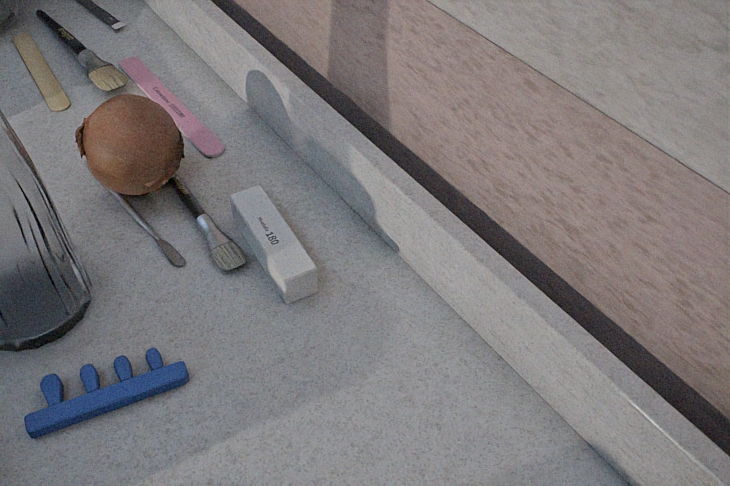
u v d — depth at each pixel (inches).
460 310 18.52
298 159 23.17
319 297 19.20
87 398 16.69
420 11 16.96
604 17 12.65
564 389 16.03
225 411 16.83
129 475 15.75
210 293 19.31
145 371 17.61
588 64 13.40
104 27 28.94
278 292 19.25
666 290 14.10
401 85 18.98
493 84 15.86
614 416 14.90
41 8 30.03
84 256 20.28
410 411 16.80
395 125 20.09
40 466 15.90
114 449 16.18
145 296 19.26
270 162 23.07
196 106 25.19
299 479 15.66
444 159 18.74
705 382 14.25
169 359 17.85
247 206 20.22
